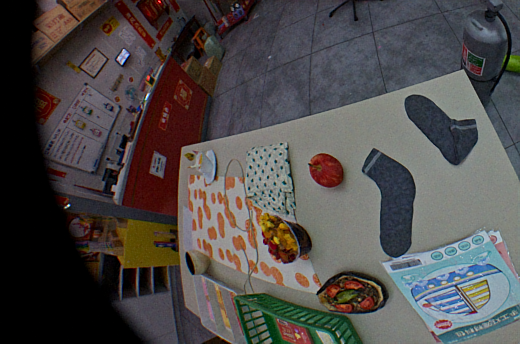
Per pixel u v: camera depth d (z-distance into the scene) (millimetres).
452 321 118
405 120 442
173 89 540
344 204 317
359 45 1618
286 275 140
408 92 484
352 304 125
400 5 1901
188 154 220
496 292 168
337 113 451
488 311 132
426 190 348
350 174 362
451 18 1764
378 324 104
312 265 192
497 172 363
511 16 1771
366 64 1500
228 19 1925
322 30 1762
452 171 371
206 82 1179
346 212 306
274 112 1233
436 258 239
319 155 324
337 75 1446
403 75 1433
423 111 447
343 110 456
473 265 224
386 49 1580
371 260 236
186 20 1418
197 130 797
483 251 244
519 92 1319
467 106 458
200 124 879
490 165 374
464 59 970
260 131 399
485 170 368
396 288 191
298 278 148
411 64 1487
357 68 1480
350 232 276
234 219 188
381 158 382
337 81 1414
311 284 148
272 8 2168
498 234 269
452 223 302
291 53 1607
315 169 304
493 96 1313
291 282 130
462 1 1905
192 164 226
